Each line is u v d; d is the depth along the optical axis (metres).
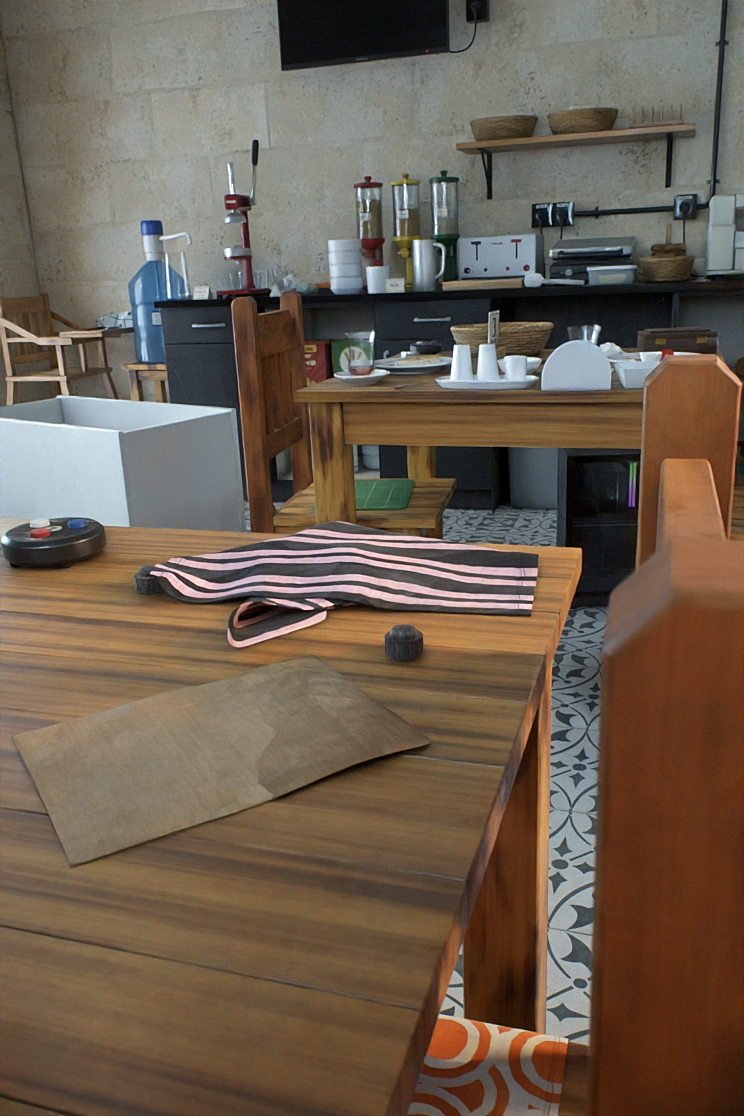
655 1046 0.179
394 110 3.965
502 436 1.746
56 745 0.471
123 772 0.440
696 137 3.660
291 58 3.934
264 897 0.353
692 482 0.393
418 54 3.782
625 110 3.705
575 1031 1.244
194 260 4.437
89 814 0.409
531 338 2.243
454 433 1.772
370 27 3.805
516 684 0.520
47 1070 0.280
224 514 2.961
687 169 3.702
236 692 0.519
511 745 0.455
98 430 2.630
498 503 3.898
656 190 3.758
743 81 3.557
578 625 2.611
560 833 1.672
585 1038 1.232
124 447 2.605
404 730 0.461
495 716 0.485
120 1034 0.292
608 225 3.849
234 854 0.380
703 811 0.162
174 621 0.637
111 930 0.339
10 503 3.012
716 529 0.325
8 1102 0.270
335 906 0.346
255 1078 0.274
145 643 0.601
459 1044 0.664
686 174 3.709
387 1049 0.282
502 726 0.474
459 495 3.874
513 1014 0.815
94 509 2.743
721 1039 0.174
